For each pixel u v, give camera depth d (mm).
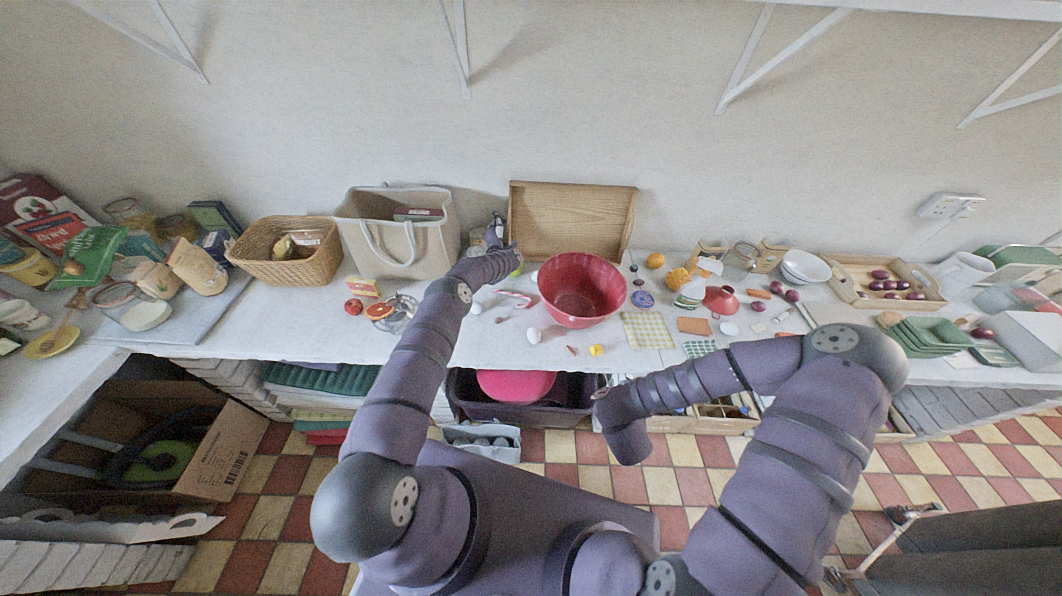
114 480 1069
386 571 378
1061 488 1498
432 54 814
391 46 803
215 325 980
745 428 1492
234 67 844
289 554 1213
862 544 1320
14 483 1127
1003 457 1579
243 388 1205
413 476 389
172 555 1122
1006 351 1033
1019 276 1204
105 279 1031
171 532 1091
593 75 843
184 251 957
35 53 828
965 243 1261
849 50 792
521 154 1013
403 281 1136
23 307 899
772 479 328
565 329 1032
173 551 1125
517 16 754
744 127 938
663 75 840
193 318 972
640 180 1076
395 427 395
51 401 809
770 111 903
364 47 805
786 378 416
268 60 831
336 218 924
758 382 435
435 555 394
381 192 1068
